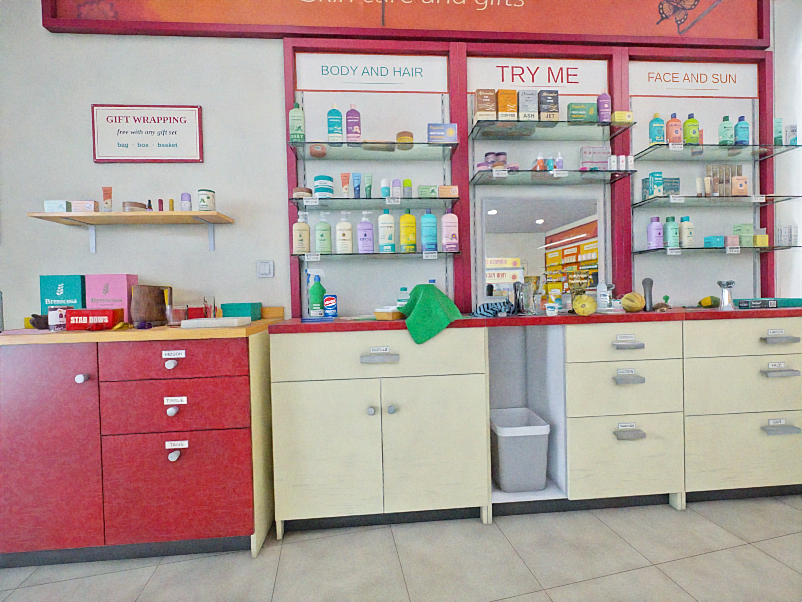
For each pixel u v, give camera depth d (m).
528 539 1.441
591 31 1.954
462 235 1.876
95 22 1.738
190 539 1.403
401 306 1.607
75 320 1.361
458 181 1.870
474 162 1.912
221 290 1.848
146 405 1.323
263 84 1.849
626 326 1.557
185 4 1.796
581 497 1.552
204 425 1.339
